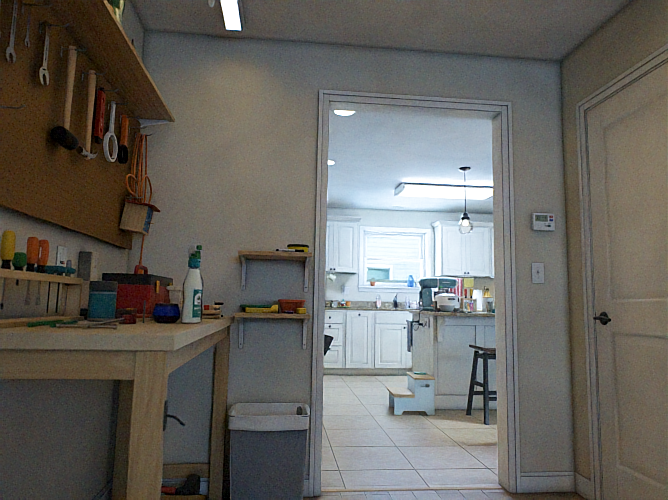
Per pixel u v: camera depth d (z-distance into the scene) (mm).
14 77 1317
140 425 1027
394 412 4248
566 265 2705
